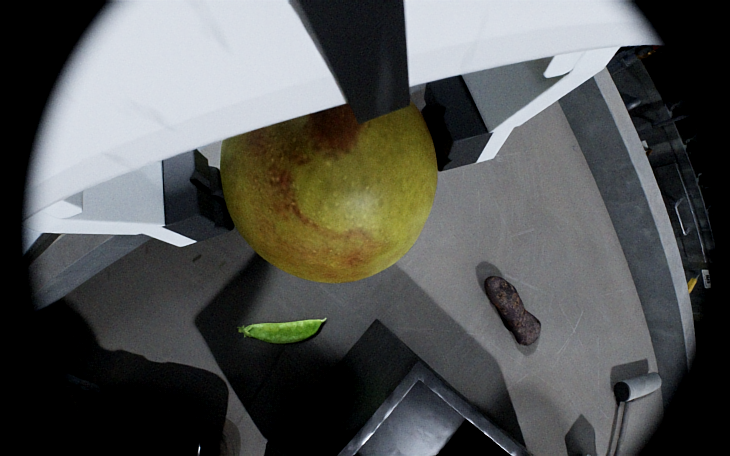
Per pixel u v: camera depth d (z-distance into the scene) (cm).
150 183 6.3
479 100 6.5
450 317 37.1
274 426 32.2
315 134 5.3
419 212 6.7
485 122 6.4
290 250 6.3
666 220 37.2
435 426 34.8
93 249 23.3
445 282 37.1
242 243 32.5
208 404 30.9
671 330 40.1
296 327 32.7
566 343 40.7
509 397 38.4
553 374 40.0
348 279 7.6
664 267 38.0
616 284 43.2
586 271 41.9
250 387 31.9
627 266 43.8
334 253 6.2
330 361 33.8
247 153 5.8
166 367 30.2
